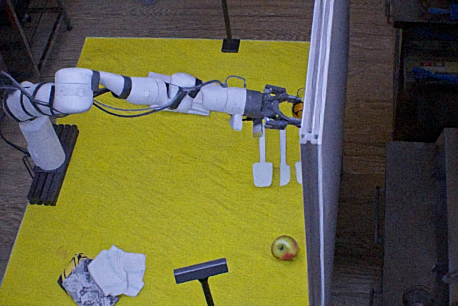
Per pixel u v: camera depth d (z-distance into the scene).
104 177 2.455
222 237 2.276
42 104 1.910
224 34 3.856
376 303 2.898
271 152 2.444
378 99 3.498
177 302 2.163
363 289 2.939
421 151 2.318
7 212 3.338
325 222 1.564
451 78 2.630
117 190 2.419
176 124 2.555
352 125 3.424
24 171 3.466
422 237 2.140
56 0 3.840
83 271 2.213
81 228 2.347
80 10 4.091
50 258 2.293
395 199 2.226
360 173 3.265
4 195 3.396
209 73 2.678
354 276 2.977
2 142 3.587
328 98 1.432
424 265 2.087
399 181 2.261
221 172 2.418
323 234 1.509
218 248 2.255
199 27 3.906
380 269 2.983
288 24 3.851
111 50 2.801
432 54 2.692
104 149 2.524
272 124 2.072
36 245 2.327
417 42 2.658
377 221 2.307
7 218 3.319
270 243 2.246
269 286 2.163
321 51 1.402
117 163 2.484
